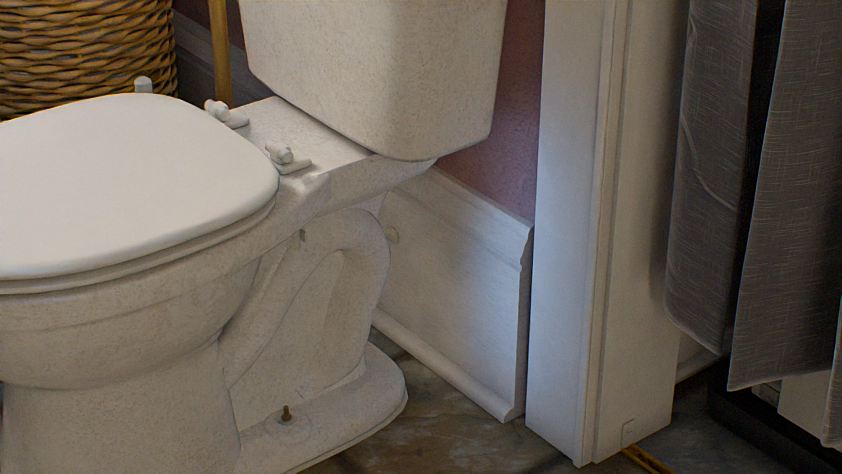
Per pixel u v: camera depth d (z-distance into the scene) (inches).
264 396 75.64
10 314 59.13
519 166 72.92
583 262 69.98
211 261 62.40
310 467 75.49
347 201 70.23
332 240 72.03
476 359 80.10
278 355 75.32
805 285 61.58
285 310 72.00
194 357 68.33
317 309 75.81
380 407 77.82
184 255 61.30
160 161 65.64
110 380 65.06
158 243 60.21
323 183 67.87
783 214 58.77
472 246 76.92
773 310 61.80
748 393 80.80
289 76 72.30
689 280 66.10
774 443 75.40
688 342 82.04
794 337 63.13
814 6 54.11
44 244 59.57
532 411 77.49
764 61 60.95
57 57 89.92
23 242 59.66
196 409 69.61
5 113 87.06
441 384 81.73
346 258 75.20
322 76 69.65
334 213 72.60
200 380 69.20
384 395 78.25
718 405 77.92
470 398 80.52
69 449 67.25
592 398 73.54
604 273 69.87
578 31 65.01
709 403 78.60
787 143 56.98
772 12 60.05
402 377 80.05
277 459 74.09
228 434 72.02
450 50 65.16
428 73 65.16
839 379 58.65
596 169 66.72
